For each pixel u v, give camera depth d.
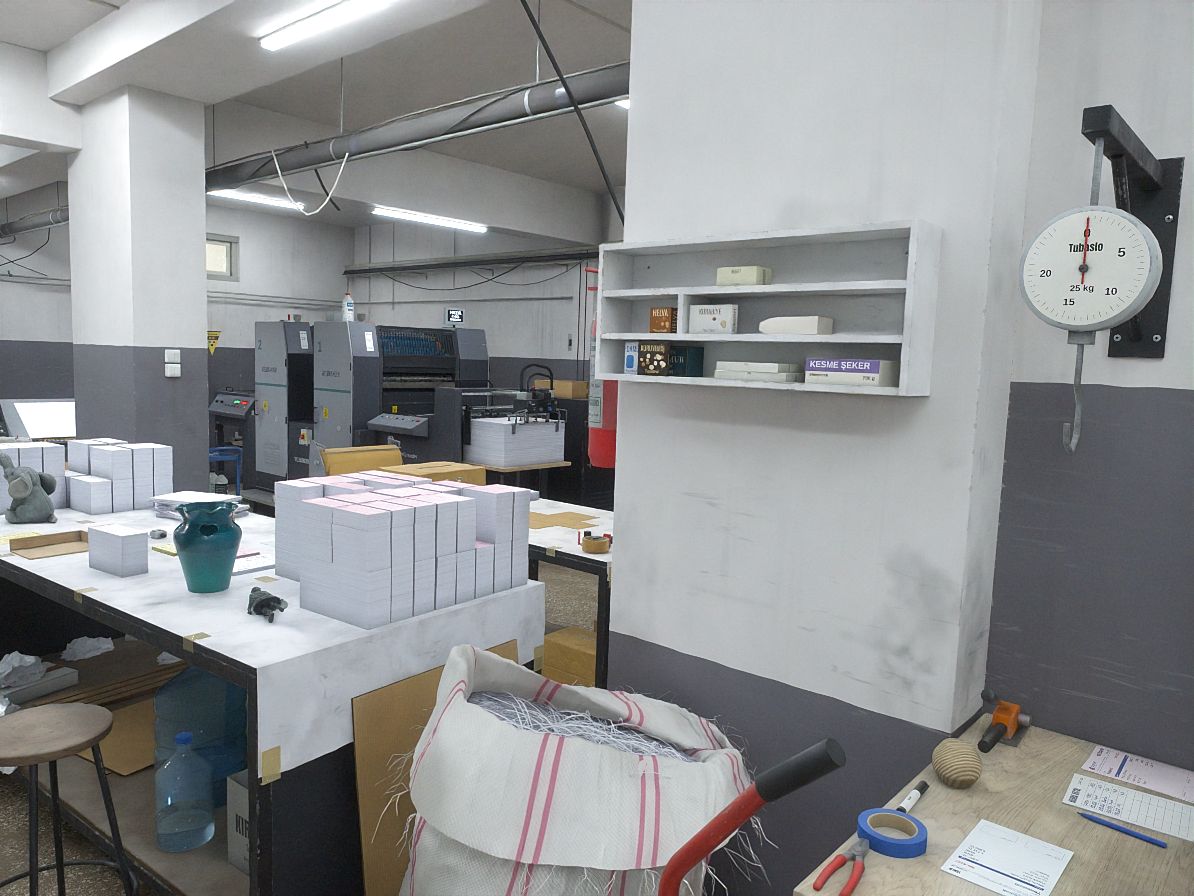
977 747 1.823
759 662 2.168
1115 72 1.776
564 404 7.649
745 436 2.157
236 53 4.016
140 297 4.696
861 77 1.907
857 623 1.988
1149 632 1.793
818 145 1.983
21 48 4.751
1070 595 1.888
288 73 4.283
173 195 4.775
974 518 1.842
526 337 9.323
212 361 10.086
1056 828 1.509
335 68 4.945
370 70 4.959
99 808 2.623
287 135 5.962
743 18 2.093
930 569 1.869
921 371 1.797
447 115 3.813
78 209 5.116
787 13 2.016
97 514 3.606
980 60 1.742
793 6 2.005
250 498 8.195
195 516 2.473
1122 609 1.824
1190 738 1.756
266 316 10.536
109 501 3.641
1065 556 1.890
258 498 8.143
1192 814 1.568
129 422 4.790
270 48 3.819
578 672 3.590
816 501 2.039
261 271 10.433
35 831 2.057
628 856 1.652
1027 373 1.920
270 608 2.310
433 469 4.285
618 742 1.953
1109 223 1.344
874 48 1.884
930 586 1.871
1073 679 1.894
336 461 4.906
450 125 3.810
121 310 4.774
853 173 1.932
